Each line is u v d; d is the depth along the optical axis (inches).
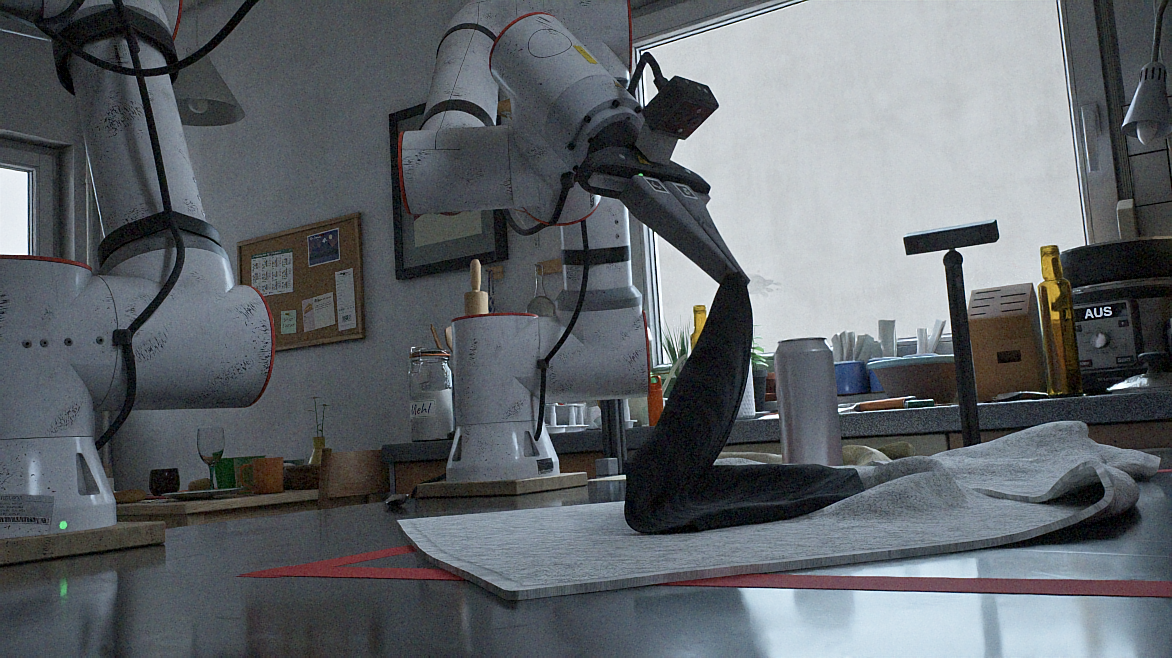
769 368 96.99
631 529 25.29
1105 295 69.47
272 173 136.45
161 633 15.14
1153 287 68.29
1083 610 12.48
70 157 154.65
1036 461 33.13
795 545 19.75
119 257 35.13
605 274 50.92
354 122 128.10
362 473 99.44
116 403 33.30
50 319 30.87
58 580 23.44
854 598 14.35
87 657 13.59
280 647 13.42
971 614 12.68
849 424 66.20
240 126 140.84
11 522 28.94
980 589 14.35
